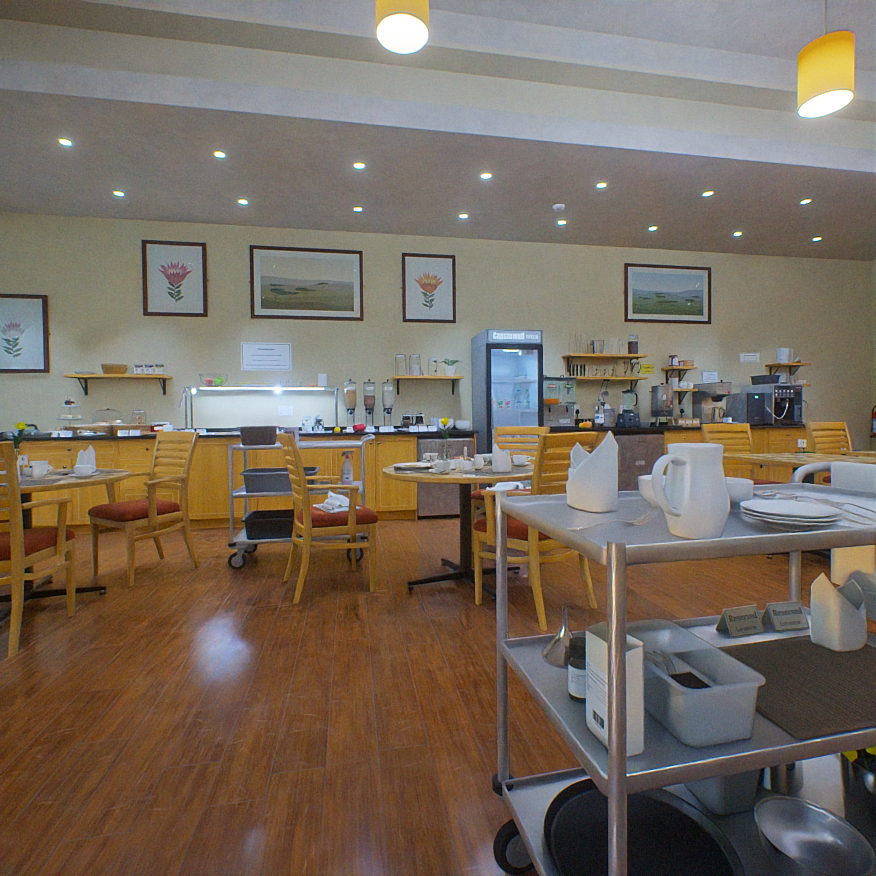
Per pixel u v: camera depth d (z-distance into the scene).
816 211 5.088
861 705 0.887
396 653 2.181
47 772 1.464
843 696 0.916
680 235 5.730
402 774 1.441
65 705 1.808
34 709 1.785
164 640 2.333
